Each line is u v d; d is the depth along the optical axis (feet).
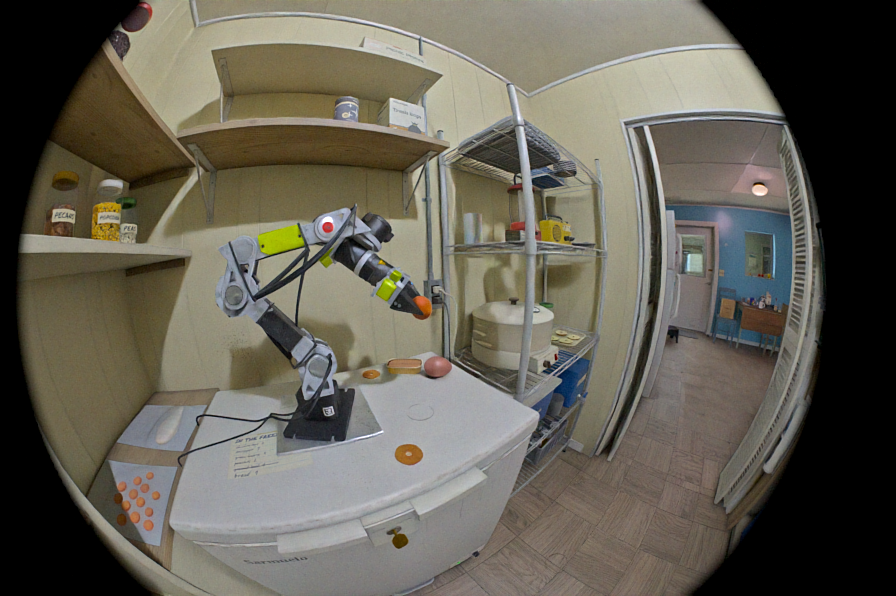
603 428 3.016
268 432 1.127
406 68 1.567
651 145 1.864
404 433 1.270
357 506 0.723
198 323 1.552
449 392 1.730
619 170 2.492
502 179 3.303
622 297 2.866
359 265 1.342
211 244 1.558
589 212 3.202
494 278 3.427
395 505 0.778
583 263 3.482
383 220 1.409
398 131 1.579
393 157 2.036
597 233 3.144
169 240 1.282
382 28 1.840
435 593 1.169
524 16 1.396
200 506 0.405
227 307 0.944
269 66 1.103
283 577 0.472
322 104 1.842
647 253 2.433
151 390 1.153
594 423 3.242
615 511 1.683
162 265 1.215
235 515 0.468
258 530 0.455
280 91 1.533
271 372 2.001
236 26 0.817
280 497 0.674
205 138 0.904
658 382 4.671
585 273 3.470
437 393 1.726
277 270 1.952
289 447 1.012
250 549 0.412
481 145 2.218
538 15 1.291
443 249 2.764
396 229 2.532
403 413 1.479
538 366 2.199
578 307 3.661
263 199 1.771
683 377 4.252
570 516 2.017
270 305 1.061
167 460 0.585
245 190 1.656
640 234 2.421
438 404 1.576
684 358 5.270
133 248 0.583
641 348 2.910
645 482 1.881
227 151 1.205
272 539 0.476
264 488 0.696
